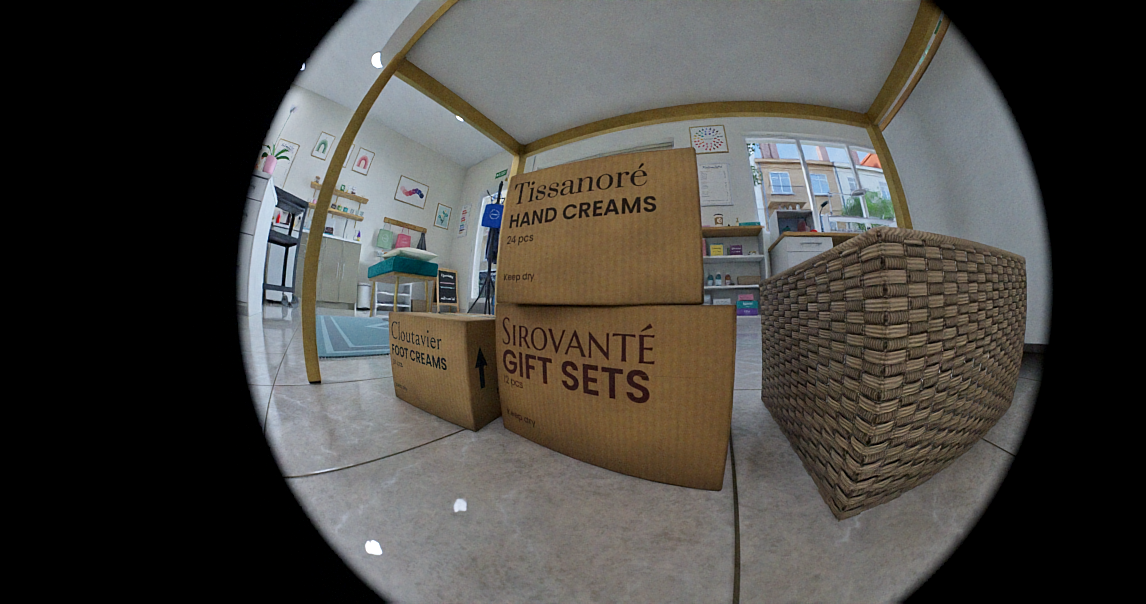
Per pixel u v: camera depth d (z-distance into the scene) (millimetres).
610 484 169
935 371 74
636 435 181
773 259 2191
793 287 230
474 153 3446
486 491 127
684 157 193
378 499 54
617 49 374
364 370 272
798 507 111
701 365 169
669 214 191
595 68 428
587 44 351
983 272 59
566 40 331
